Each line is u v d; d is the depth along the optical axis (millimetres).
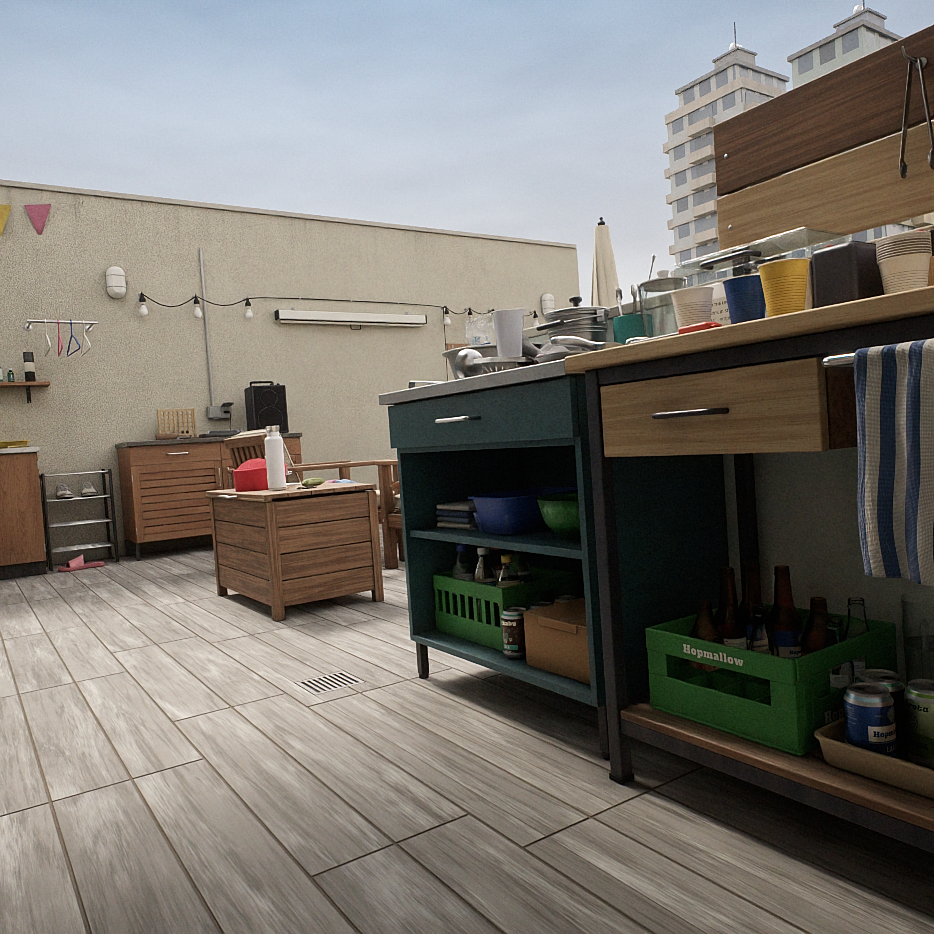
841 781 1081
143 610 3409
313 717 1892
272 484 3212
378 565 3243
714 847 1189
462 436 1811
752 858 1152
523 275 7543
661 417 1232
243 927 1070
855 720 1094
